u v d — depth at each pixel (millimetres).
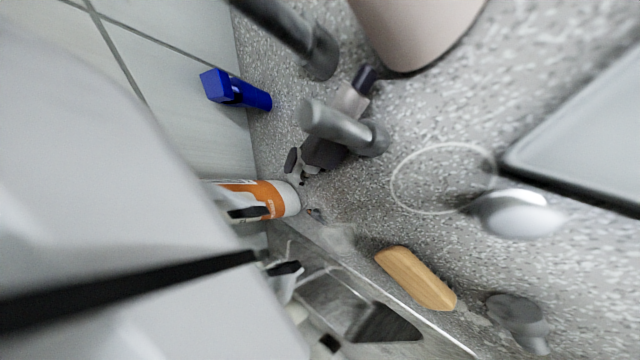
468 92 80
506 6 63
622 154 62
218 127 196
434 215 123
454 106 86
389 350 309
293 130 168
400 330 303
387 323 384
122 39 122
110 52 123
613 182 66
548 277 99
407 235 148
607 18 53
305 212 240
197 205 55
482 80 76
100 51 120
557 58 62
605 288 86
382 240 171
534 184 83
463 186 102
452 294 127
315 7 101
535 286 106
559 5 57
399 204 136
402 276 133
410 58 77
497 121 79
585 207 76
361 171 143
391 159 121
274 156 214
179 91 157
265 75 153
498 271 115
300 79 133
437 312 176
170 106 161
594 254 83
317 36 92
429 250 142
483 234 109
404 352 272
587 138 65
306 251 444
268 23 82
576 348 110
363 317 549
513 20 64
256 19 80
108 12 112
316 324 638
